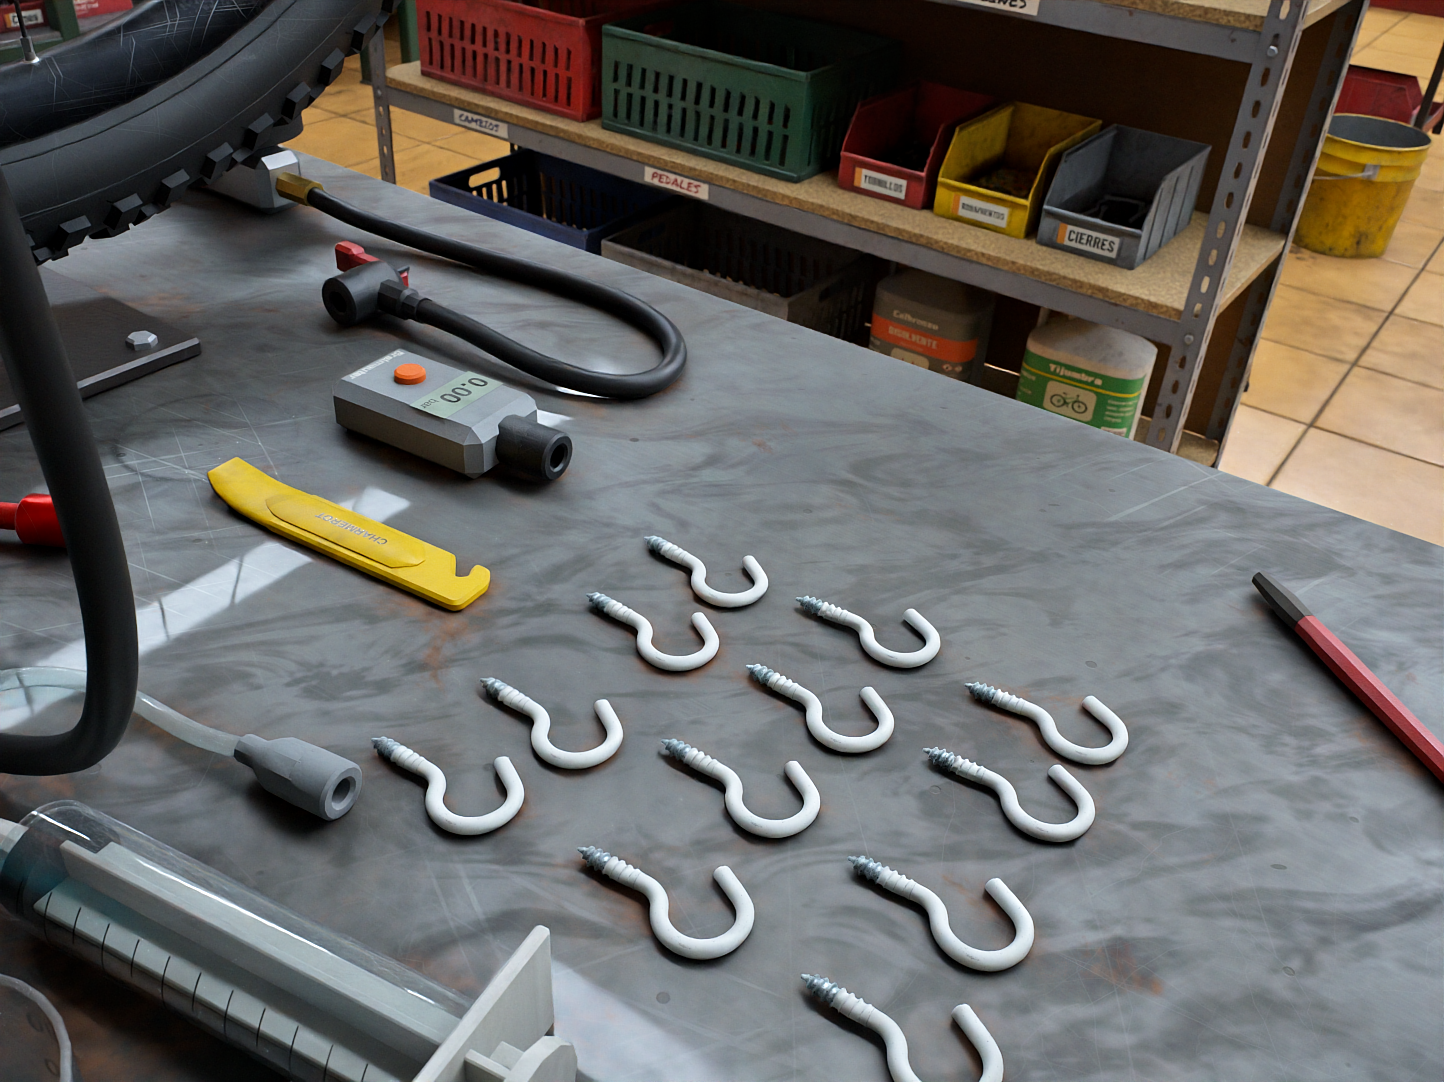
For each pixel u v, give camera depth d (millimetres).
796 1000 301
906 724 382
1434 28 5488
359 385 488
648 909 320
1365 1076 294
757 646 408
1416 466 2369
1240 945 322
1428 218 3497
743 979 305
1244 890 336
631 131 2194
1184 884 337
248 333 567
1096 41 2029
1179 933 324
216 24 570
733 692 389
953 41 2163
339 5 604
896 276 2159
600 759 358
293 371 540
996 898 326
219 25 571
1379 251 3228
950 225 1937
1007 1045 295
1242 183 1610
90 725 286
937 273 1917
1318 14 1584
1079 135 1932
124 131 545
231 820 337
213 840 331
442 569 424
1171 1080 290
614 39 2134
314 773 331
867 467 502
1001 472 505
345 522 440
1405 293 3056
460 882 324
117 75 543
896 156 2129
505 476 482
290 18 590
